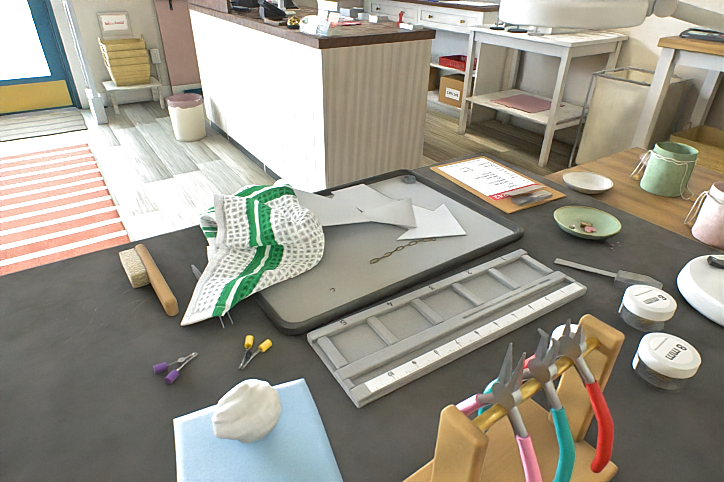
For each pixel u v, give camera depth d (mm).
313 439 364
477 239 619
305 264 547
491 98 3606
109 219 2504
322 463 347
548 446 351
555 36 2985
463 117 3706
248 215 569
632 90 2741
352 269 556
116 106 4116
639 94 2718
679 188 831
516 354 446
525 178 794
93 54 4151
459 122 3756
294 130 2468
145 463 346
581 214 673
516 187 763
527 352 448
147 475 338
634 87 2727
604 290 534
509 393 253
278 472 341
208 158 3286
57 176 2983
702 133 2677
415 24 2335
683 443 366
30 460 347
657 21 2892
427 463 340
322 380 416
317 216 616
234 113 3223
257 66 2650
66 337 459
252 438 349
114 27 4133
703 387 414
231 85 3114
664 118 2854
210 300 477
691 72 2815
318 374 422
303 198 657
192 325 476
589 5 385
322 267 559
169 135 3696
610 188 867
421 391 407
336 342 451
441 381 417
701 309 493
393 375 408
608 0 390
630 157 1004
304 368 428
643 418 385
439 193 738
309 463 347
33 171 3047
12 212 2565
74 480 335
